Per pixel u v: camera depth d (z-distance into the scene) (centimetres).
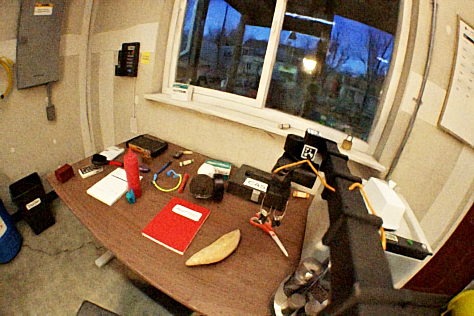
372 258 12.2
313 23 340.2
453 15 30.7
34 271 67.7
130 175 61.6
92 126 149.9
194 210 66.5
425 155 62.0
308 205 83.4
